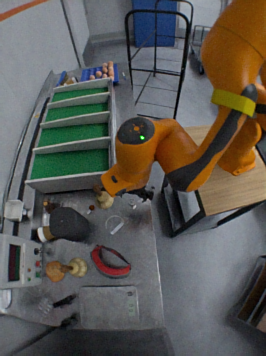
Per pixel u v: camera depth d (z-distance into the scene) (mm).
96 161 723
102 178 423
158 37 2933
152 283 546
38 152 726
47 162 715
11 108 846
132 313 483
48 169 698
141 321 480
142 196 533
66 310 507
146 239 626
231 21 156
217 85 223
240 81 196
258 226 1305
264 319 613
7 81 778
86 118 794
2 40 645
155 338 688
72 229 514
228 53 185
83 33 2299
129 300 507
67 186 691
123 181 405
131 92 1051
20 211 595
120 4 2483
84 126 821
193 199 1244
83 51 2309
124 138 298
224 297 1065
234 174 678
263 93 392
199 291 1123
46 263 599
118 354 539
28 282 476
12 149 864
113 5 2492
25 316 485
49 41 1289
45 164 710
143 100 2192
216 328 941
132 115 941
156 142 319
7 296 523
